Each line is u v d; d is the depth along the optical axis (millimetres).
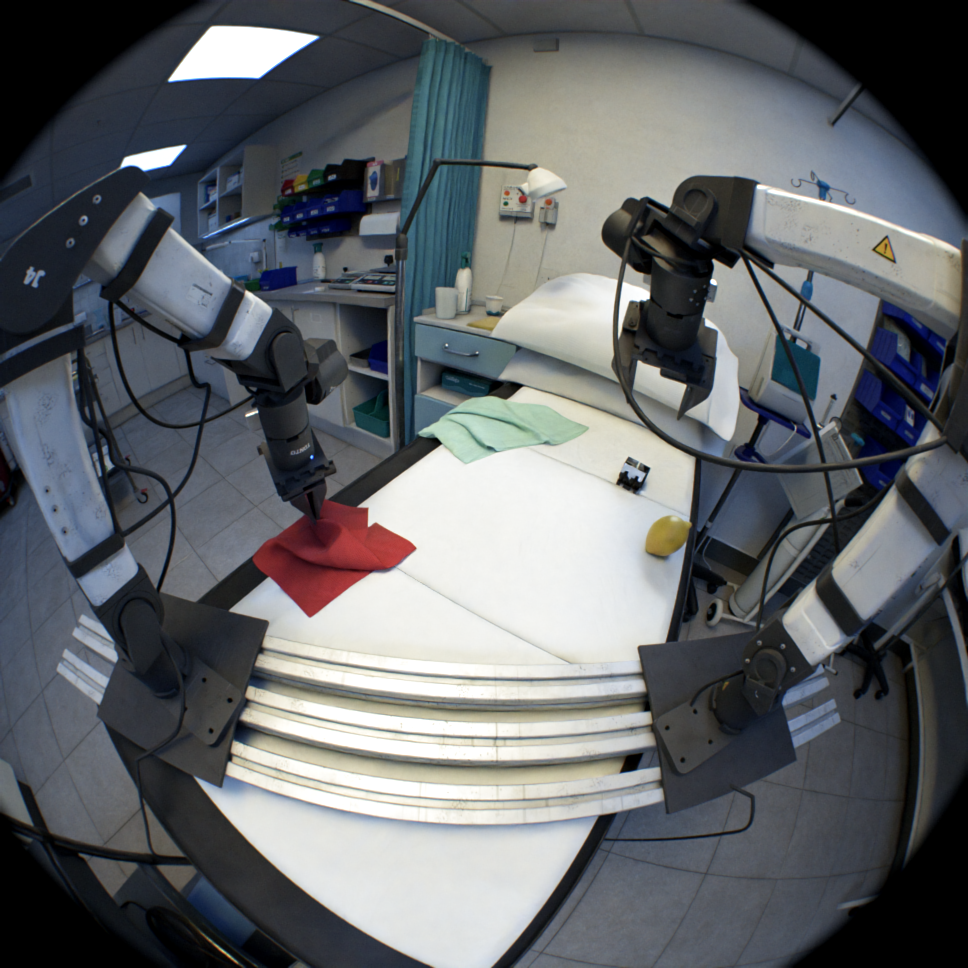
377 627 402
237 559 1337
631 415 835
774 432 1102
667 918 377
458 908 164
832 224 93
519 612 435
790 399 737
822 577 175
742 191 135
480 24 482
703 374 317
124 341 1883
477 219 1290
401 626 407
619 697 320
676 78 467
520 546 521
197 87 454
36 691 509
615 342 231
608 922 416
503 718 329
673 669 327
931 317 54
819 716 248
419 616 420
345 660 325
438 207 1066
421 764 284
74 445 130
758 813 597
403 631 402
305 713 275
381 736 276
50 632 752
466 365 1242
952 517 65
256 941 207
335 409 1862
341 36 474
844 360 765
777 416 797
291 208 1534
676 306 260
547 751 269
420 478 623
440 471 642
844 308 666
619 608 445
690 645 350
